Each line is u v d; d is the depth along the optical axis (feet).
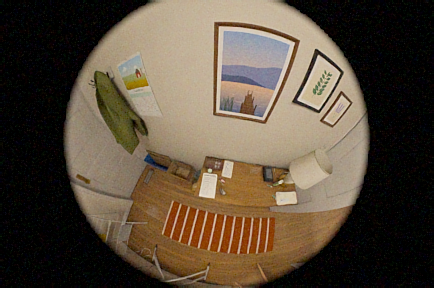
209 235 2.697
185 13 0.366
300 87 0.763
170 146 2.952
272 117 1.274
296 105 0.985
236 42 0.610
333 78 0.423
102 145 1.970
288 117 1.181
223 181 2.193
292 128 1.316
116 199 2.166
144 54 0.742
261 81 0.891
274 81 0.839
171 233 2.553
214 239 2.570
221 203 3.766
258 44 0.572
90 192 0.997
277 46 0.521
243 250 2.130
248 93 1.060
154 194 3.735
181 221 3.036
